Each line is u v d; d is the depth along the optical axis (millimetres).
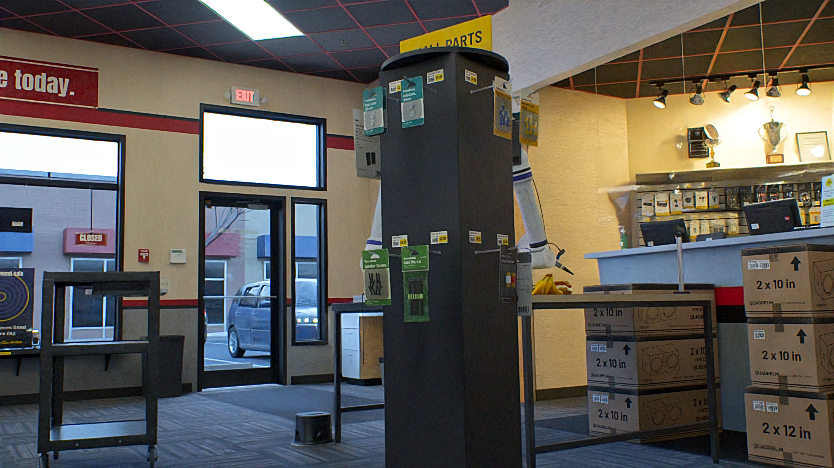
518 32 6806
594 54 5993
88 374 7889
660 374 4737
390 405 1941
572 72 6312
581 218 7421
